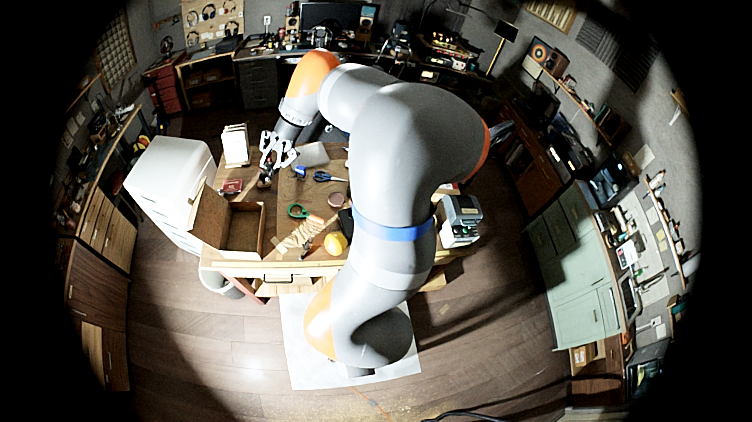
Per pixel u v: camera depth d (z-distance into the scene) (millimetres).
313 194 977
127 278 1113
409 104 236
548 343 1575
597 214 1248
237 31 1909
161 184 830
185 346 1116
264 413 1027
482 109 2486
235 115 2370
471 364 1450
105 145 924
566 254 1567
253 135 2241
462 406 1250
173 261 1421
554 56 1624
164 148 937
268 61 1964
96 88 793
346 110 387
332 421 1100
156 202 855
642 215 1067
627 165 1118
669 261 723
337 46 2098
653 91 719
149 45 1411
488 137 312
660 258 824
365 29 2153
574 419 921
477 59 2814
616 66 1017
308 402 1153
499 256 1995
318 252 855
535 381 1364
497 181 2504
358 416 1151
